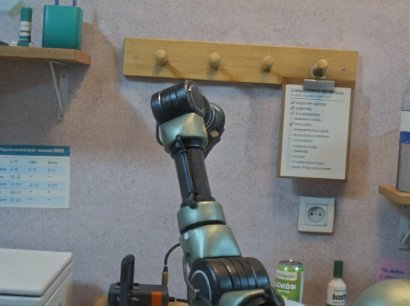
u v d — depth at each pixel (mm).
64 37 1635
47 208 1767
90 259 1775
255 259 1132
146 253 1775
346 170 1725
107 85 1750
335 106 1715
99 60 1747
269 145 1761
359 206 1771
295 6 1742
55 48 1537
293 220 1772
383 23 1746
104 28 1743
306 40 1747
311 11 1743
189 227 1174
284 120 1716
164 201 1767
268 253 1776
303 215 1762
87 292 1779
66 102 1749
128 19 1742
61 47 1636
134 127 1757
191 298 1123
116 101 1753
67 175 1762
